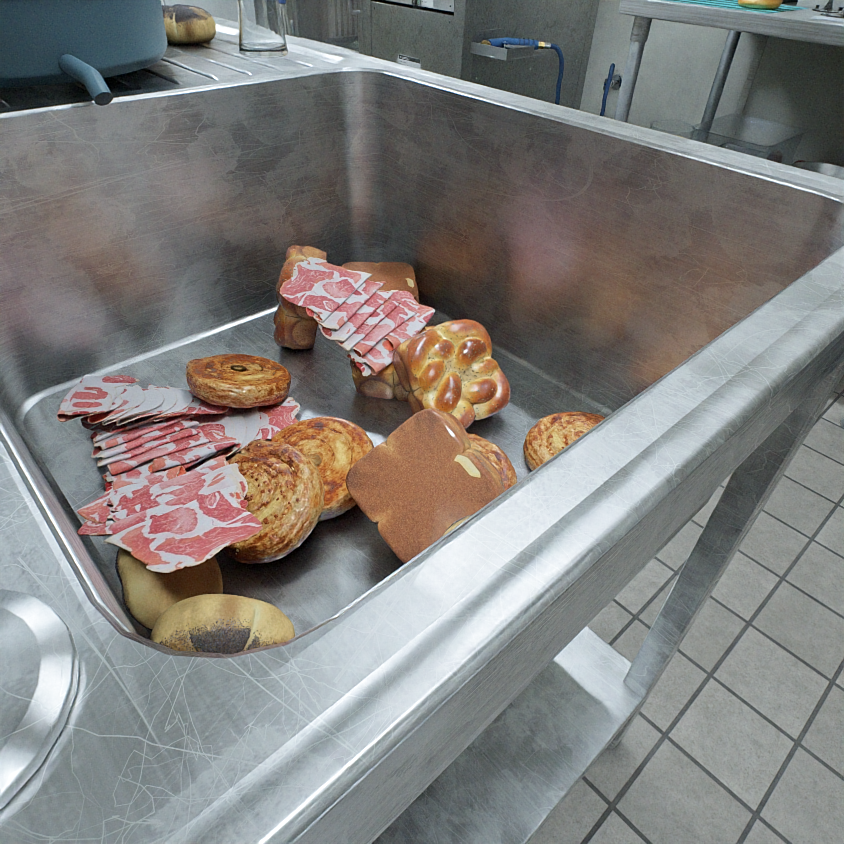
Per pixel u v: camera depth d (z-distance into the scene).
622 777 0.964
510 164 0.660
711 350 0.280
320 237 0.843
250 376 0.647
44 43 0.576
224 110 0.675
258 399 0.627
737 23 1.430
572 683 0.876
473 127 0.678
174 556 0.387
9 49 0.565
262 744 0.143
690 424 0.237
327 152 0.788
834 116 1.949
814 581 1.265
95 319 0.686
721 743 1.009
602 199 0.595
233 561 0.518
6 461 0.211
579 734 0.821
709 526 0.646
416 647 0.162
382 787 0.153
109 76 0.637
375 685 0.154
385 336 0.674
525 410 0.689
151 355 0.747
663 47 2.243
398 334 0.679
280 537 0.492
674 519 0.243
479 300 0.778
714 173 0.509
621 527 0.196
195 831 0.128
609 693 0.866
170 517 0.427
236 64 0.773
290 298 0.678
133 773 0.137
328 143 0.783
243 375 0.647
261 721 0.147
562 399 0.707
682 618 0.735
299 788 0.134
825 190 0.457
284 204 0.781
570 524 0.196
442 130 0.713
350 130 0.792
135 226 0.668
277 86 0.703
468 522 0.197
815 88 1.955
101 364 0.715
